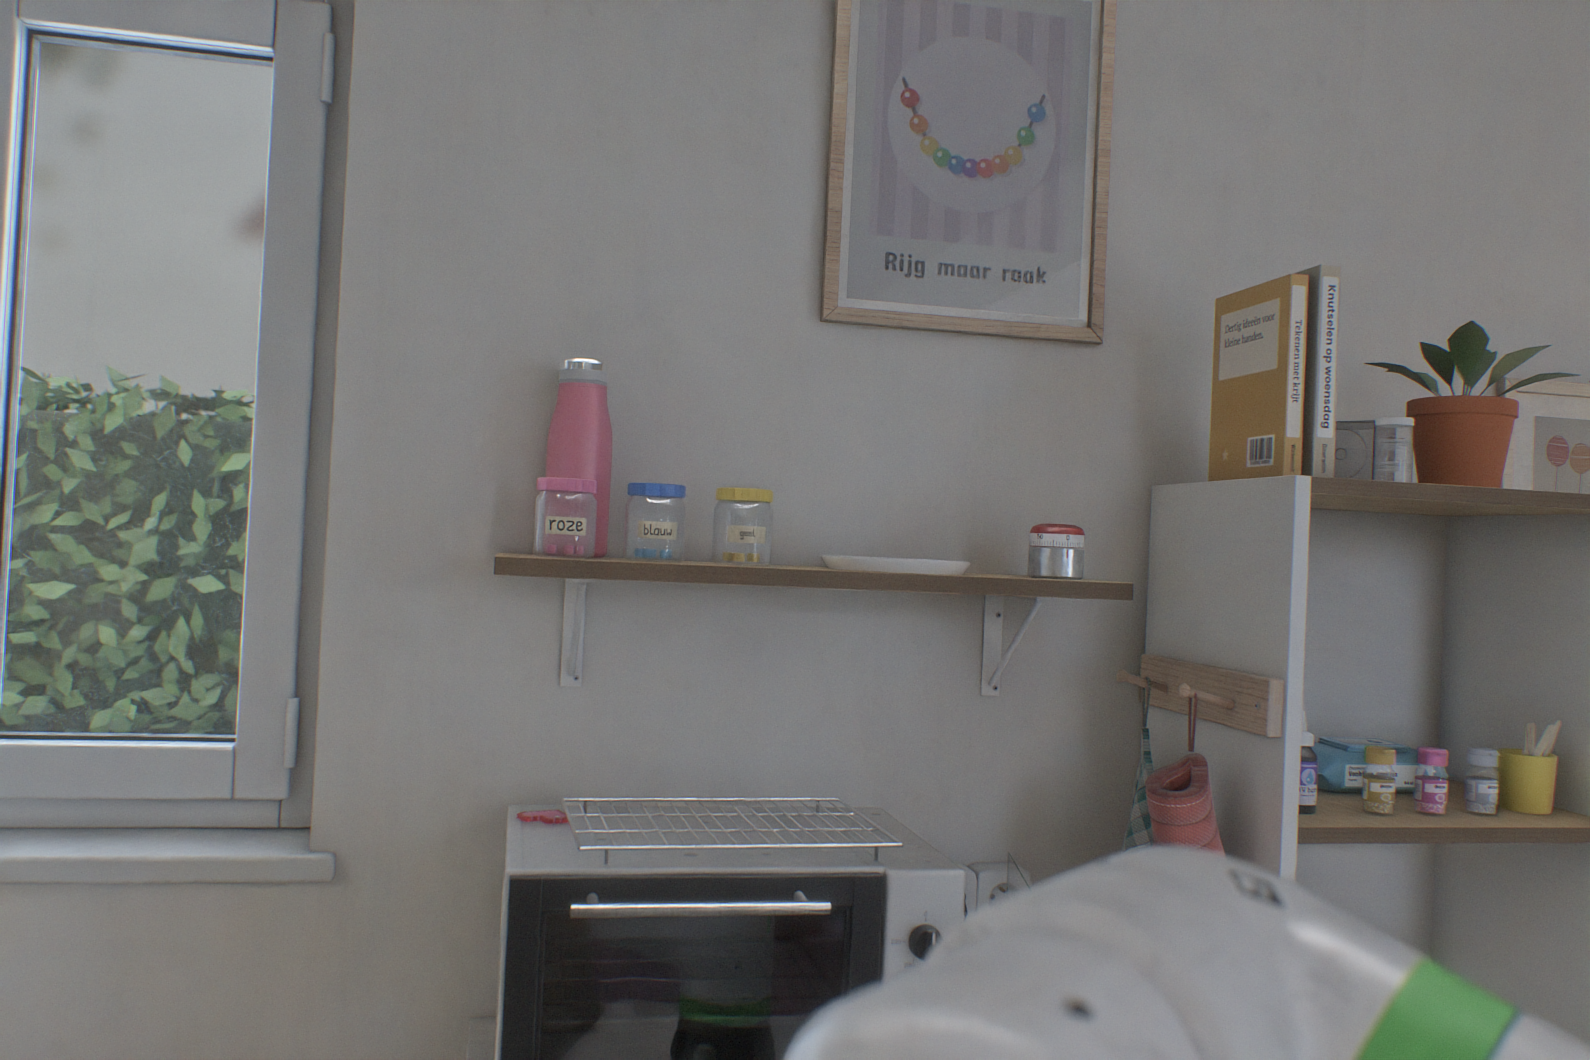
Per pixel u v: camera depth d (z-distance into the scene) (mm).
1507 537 1656
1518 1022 461
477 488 1524
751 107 1597
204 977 1457
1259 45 1740
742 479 1589
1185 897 471
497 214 1532
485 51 1532
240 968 1465
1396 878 1744
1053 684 1669
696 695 1574
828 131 1616
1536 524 1610
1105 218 1671
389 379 1505
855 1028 363
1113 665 1687
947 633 1641
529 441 1537
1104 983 410
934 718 1636
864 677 1618
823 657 1607
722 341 1586
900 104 1626
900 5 1628
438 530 1514
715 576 1379
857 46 1616
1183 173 1715
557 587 1542
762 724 1591
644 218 1568
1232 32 1732
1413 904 1749
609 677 1553
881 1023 361
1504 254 1815
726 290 1588
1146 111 1705
